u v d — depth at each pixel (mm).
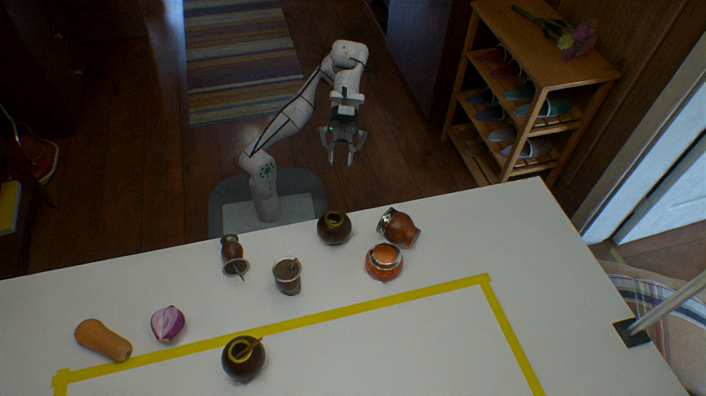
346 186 2209
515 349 1004
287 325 1025
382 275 1065
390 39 2748
